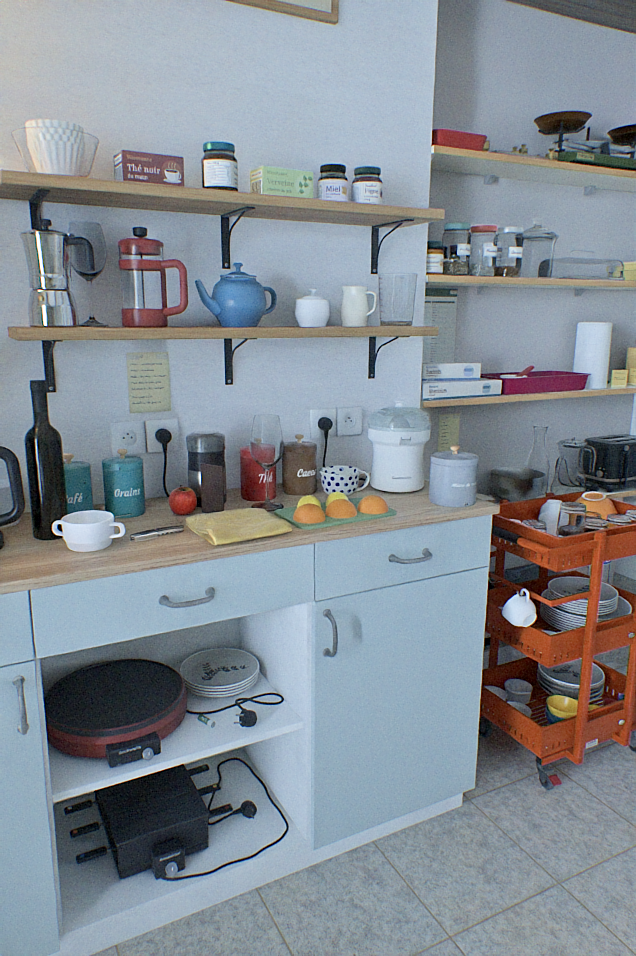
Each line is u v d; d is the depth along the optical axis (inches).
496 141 88.98
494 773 83.60
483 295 93.16
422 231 78.53
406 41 72.86
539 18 88.10
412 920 63.47
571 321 101.47
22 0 56.82
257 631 72.89
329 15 67.85
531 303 97.28
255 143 67.80
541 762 80.65
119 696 63.26
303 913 64.14
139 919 61.56
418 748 70.36
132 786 68.24
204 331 61.04
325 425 76.35
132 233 64.30
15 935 54.33
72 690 64.27
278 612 67.30
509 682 92.37
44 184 52.99
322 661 62.50
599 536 74.49
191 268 67.45
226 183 59.83
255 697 68.13
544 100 91.07
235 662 72.65
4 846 52.40
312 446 70.62
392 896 66.02
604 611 82.79
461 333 92.80
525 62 88.51
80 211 61.92
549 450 104.94
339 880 67.82
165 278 61.21
